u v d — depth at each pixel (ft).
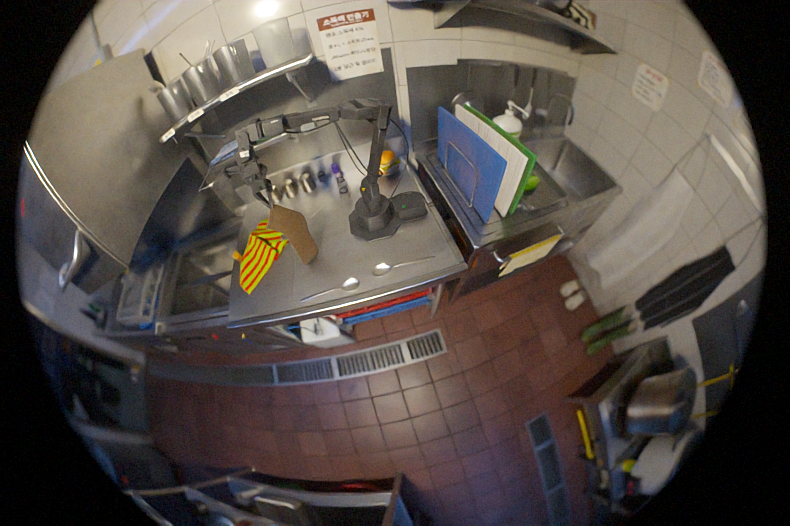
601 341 2.992
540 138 3.495
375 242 2.482
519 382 3.264
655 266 1.916
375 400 3.514
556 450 1.949
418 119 3.014
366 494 1.640
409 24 1.795
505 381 3.357
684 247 1.195
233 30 1.219
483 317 4.299
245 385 3.682
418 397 3.469
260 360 4.119
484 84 2.665
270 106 2.224
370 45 1.949
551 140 3.487
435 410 3.251
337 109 1.446
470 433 2.805
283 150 2.812
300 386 3.744
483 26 1.851
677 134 0.907
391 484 2.218
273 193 3.020
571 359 3.210
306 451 2.742
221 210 2.911
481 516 1.246
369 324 4.550
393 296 2.133
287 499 1.326
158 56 0.872
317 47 1.811
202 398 3.263
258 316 2.020
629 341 2.439
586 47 1.650
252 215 3.086
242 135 1.193
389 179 3.118
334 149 3.078
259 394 3.569
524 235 2.395
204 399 3.263
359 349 4.227
